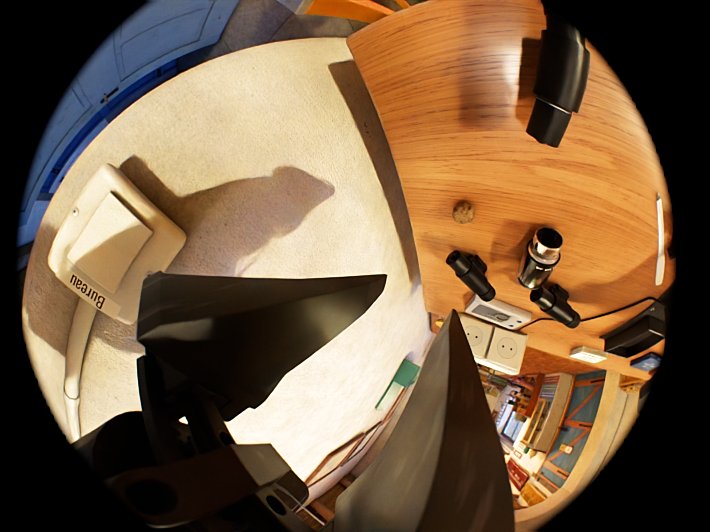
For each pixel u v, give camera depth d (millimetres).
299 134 146
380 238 310
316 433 324
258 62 86
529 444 1240
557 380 1599
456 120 100
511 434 2396
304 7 61
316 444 347
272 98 112
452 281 298
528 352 1943
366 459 1422
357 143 208
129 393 60
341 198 213
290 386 221
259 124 114
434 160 144
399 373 748
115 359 56
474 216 153
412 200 206
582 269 97
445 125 109
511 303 232
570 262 108
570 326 115
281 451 236
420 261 309
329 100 155
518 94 53
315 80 132
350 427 519
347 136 192
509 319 243
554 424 1087
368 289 63
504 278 204
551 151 65
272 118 120
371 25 60
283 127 131
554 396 1440
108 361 51
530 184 97
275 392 200
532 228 124
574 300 127
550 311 129
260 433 188
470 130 100
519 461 1259
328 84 145
